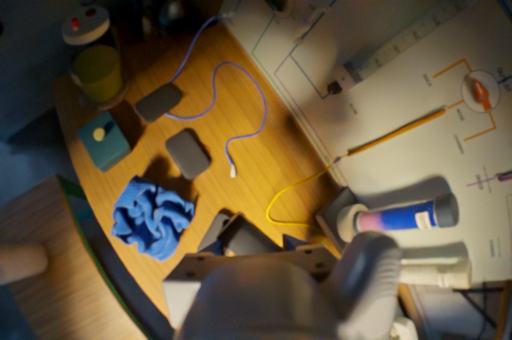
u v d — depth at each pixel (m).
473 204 0.218
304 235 0.492
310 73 0.343
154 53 0.441
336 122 0.357
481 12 0.108
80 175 0.306
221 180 0.440
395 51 0.199
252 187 0.467
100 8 0.213
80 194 0.563
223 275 0.083
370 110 0.296
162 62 0.446
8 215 0.284
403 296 0.552
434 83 0.202
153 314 0.916
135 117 0.387
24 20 0.337
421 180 0.280
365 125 0.316
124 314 0.392
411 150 0.273
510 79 0.118
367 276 0.081
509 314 0.176
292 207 0.498
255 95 0.541
